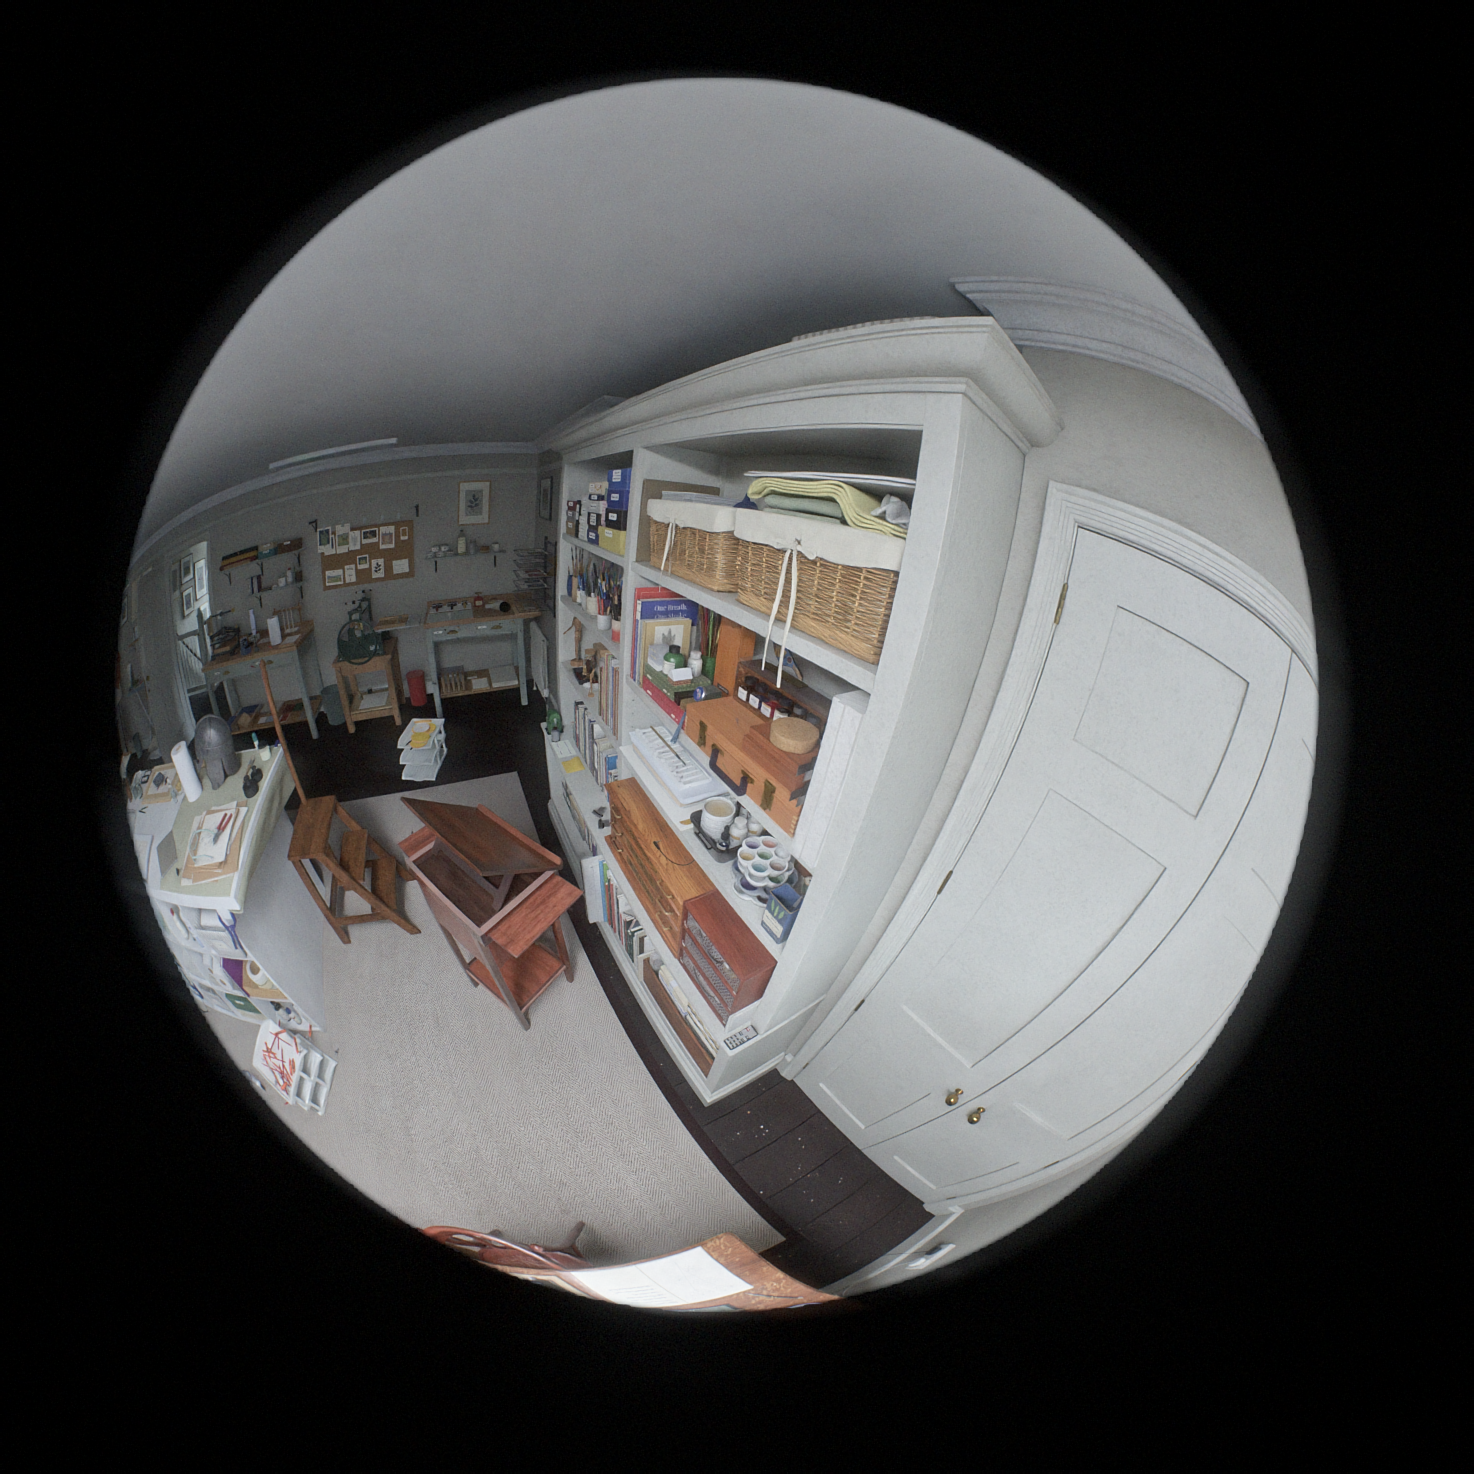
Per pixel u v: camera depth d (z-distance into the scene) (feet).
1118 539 1.307
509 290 1.895
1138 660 1.344
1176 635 1.134
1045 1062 1.529
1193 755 1.075
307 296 0.693
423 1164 1.750
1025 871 1.954
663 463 3.743
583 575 5.801
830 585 2.097
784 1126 3.523
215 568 5.789
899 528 1.745
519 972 4.708
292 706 8.728
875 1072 2.998
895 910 2.788
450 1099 2.943
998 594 1.946
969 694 2.186
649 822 4.342
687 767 4.185
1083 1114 1.016
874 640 1.935
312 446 5.202
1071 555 1.553
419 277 1.299
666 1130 3.380
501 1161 2.374
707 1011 3.299
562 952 4.814
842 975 3.315
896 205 0.842
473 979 4.616
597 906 5.538
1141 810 1.320
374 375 2.840
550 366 3.920
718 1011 3.268
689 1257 0.928
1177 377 0.600
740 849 3.309
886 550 1.708
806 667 3.585
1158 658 1.242
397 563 10.197
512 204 0.876
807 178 0.802
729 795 4.228
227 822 2.350
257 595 7.061
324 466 7.417
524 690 12.416
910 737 1.914
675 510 3.158
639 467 3.602
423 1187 1.335
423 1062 3.272
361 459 8.116
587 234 1.344
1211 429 0.562
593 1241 1.549
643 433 3.422
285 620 8.372
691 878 3.725
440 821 3.586
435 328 2.214
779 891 2.902
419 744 8.399
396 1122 2.170
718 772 3.041
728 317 2.595
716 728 3.106
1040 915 1.840
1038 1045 1.626
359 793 7.574
